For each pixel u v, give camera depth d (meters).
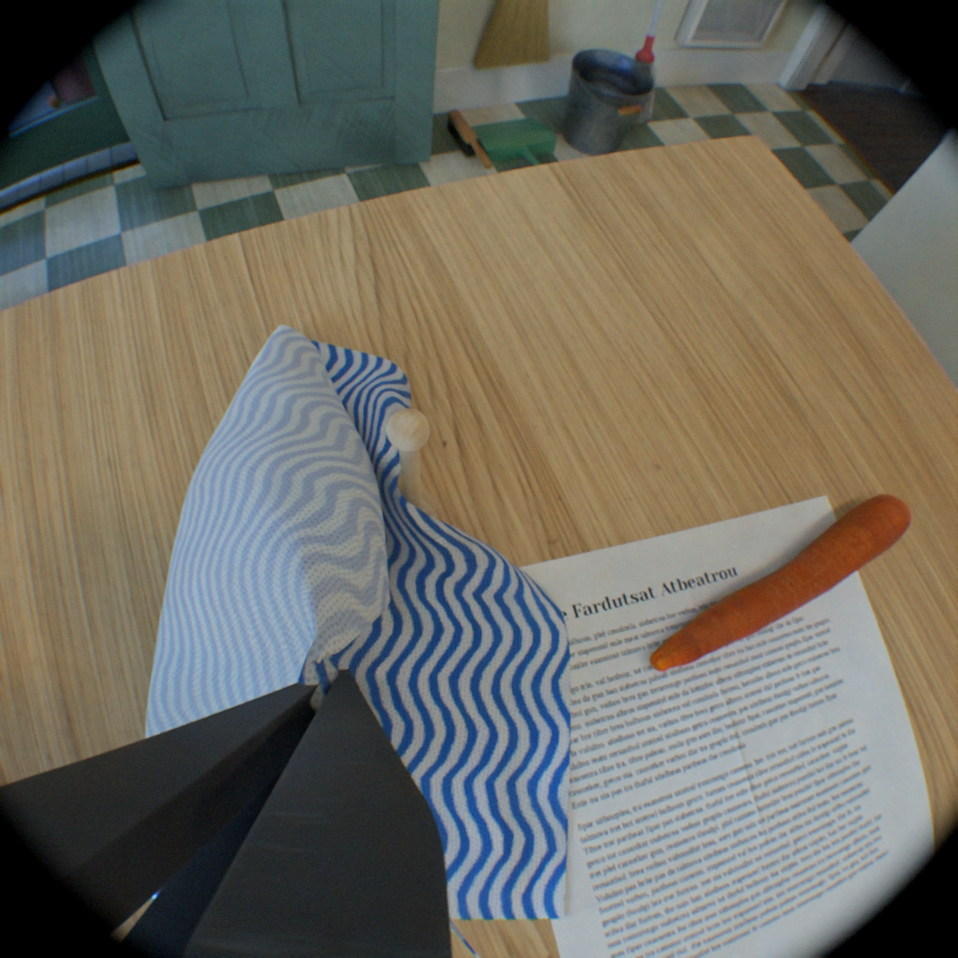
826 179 1.848
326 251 0.294
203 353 0.262
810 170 1.853
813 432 0.292
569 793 0.211
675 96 1.903
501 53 1.492
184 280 0.277
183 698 0.172
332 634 0.104
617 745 0.220
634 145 1.741
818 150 1.920
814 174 1.847
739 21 1.661
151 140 1.263
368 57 1.217
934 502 0.287
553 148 1.647
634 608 0.242
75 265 1.300
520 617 0.222
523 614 0.221
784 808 0.217
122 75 1.067
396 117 1.394
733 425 0.286
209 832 0.057
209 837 0.057
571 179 0.341
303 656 0.113
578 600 0.240
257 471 0.167
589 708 0.224
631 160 0.358
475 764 0.210
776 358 0.308
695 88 1.950
